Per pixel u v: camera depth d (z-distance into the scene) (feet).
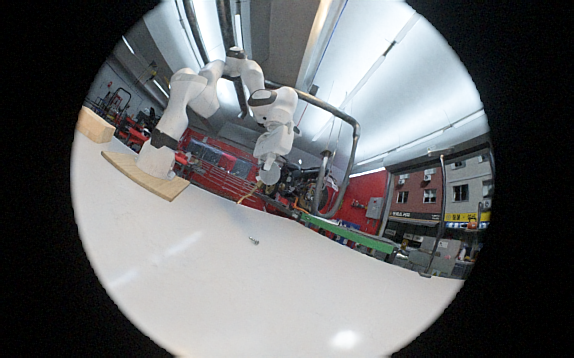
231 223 1.001
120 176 0.309
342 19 1.426
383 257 8.418
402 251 1.260
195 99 0.956
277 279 0.461
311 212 4.011
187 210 0.737
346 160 13.557
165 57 2.498
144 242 0.199
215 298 0.205
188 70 0.669
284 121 1.094
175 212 0.589
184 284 0.185
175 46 2.450
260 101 1.107
